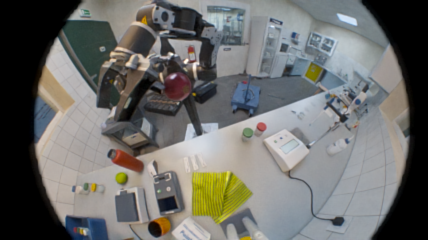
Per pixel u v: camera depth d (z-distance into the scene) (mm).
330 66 2269
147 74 90
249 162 446
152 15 75
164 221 240
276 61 2347
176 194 315
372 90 824
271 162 439
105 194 272
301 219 249
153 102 1935
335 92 988
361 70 1160
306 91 2568
